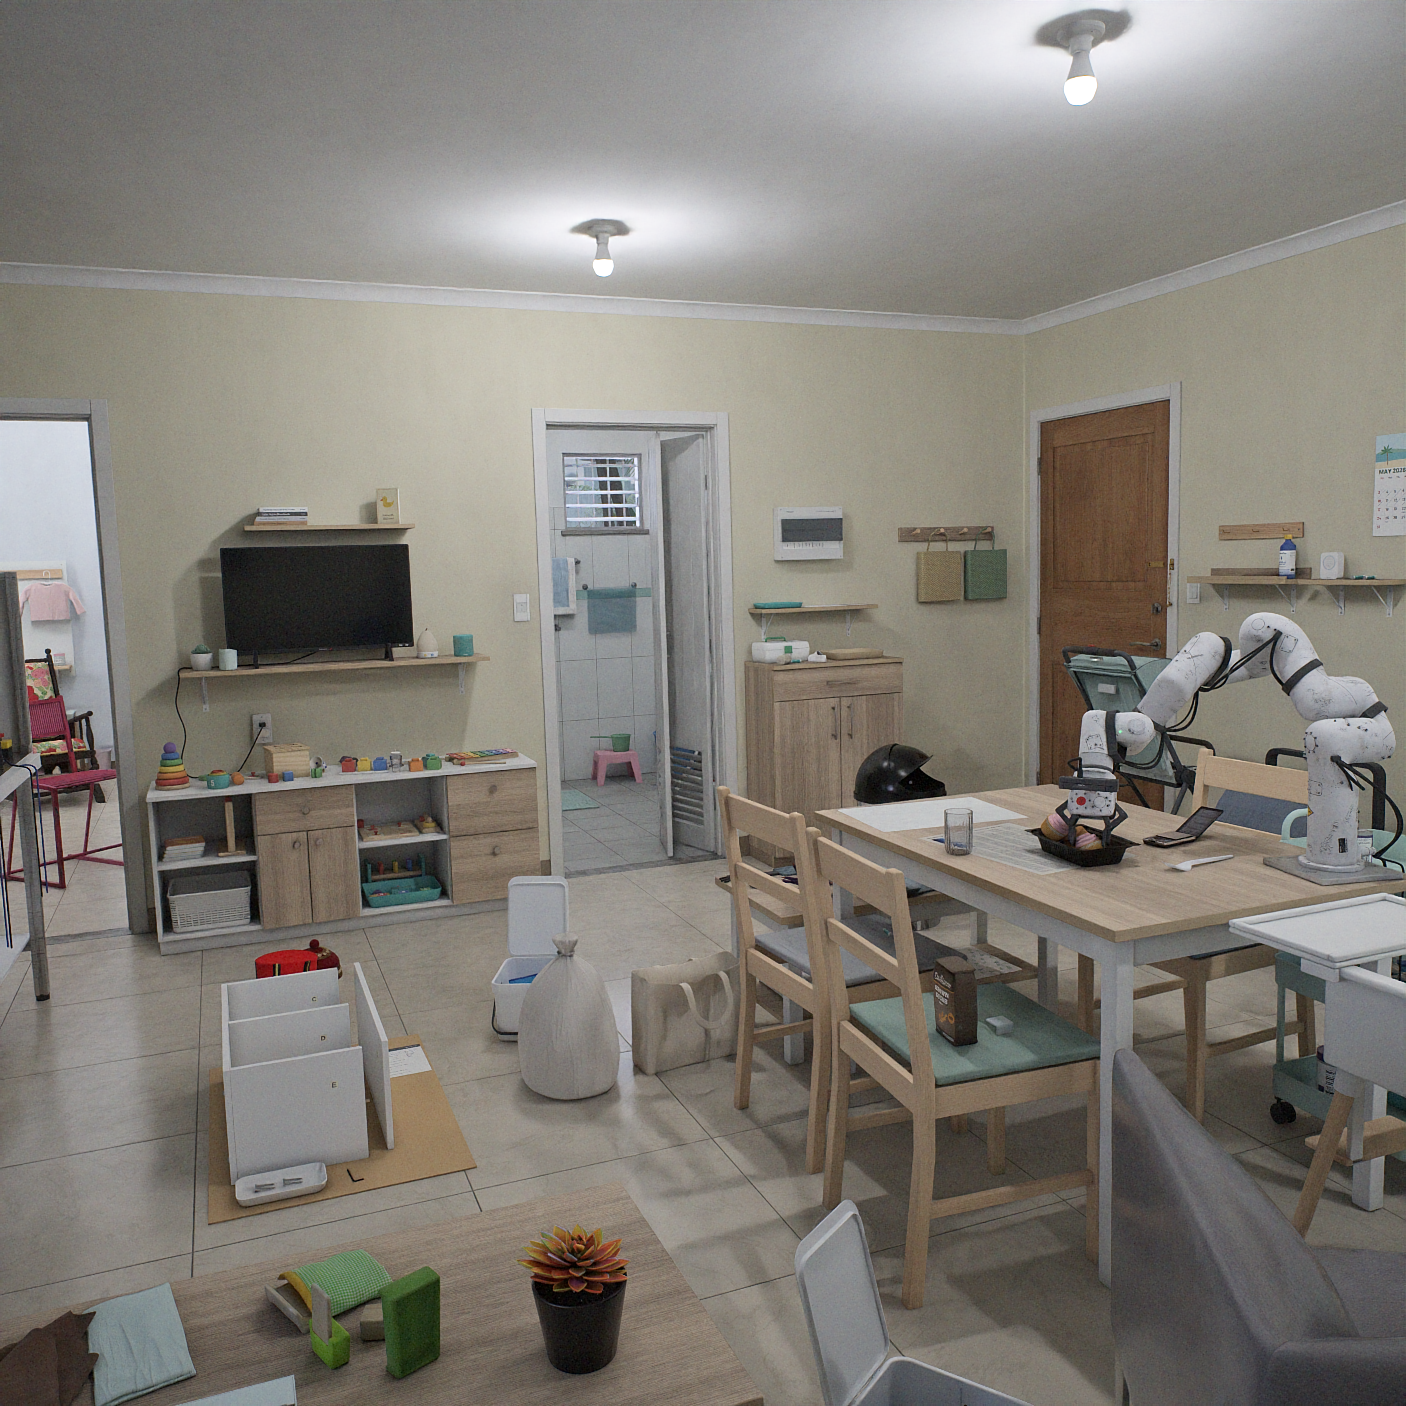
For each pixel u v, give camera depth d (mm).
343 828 4732
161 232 4100
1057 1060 2351
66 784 5636
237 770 4942
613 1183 1924
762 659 5597
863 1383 1813
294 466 4918
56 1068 3545
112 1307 1615
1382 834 2991
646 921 4827
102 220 3943
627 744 7883
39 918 4087
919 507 6032
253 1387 1363
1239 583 4805
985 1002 2629
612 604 7965
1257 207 4173
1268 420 4792
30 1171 2934
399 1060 3519
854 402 5843
